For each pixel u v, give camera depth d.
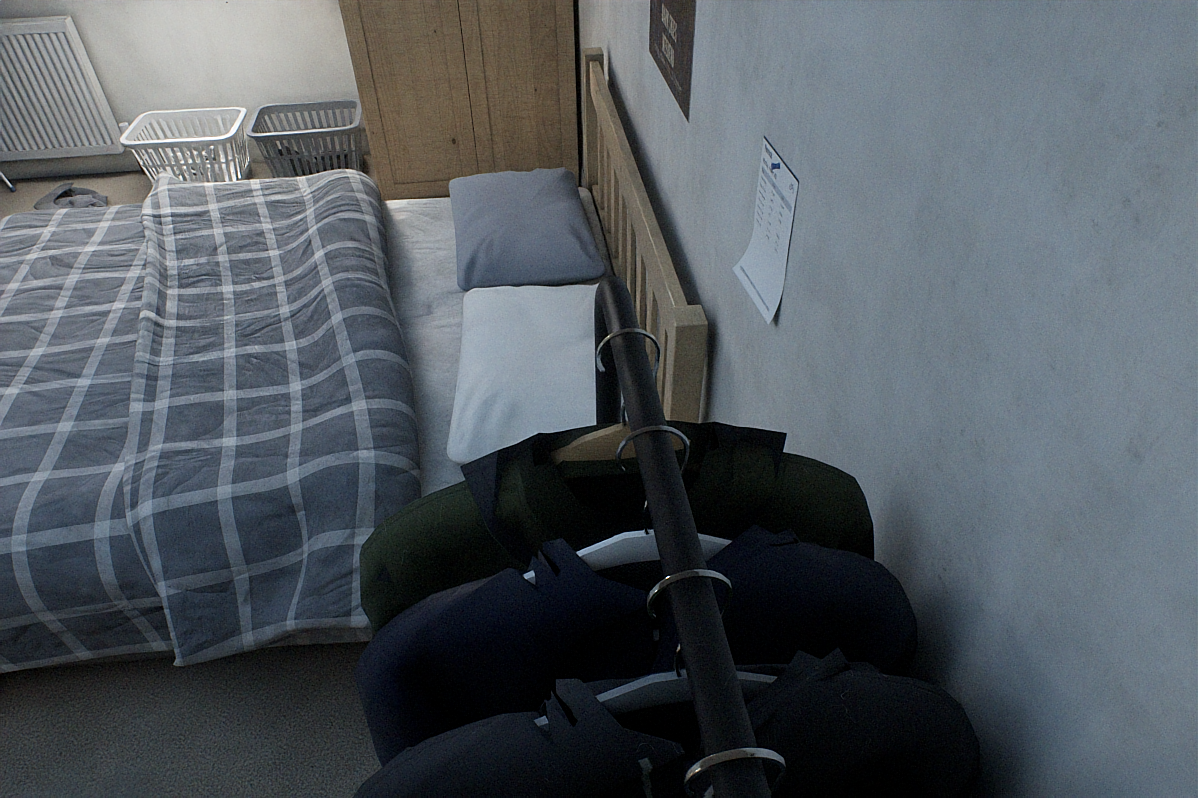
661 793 0.562
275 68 3.774
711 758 0.356
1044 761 0.593
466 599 0.592
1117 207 0.469
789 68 0.970
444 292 2.265
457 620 0.596
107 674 1.975
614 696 0.499
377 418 1.694
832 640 0.698
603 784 0.515
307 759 1.814
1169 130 0.428
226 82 3.787
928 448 0.721
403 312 2.198
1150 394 0.458
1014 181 0.562
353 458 1.596
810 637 0.682
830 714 0.514
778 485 0.686
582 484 0.729
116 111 3.810
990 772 0.670
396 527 0.688
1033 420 0.567
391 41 3.178
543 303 2.027
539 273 2.197
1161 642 0.468
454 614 0.594
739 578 0.589
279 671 1.975
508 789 0.509
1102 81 0.471
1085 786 0.549
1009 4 0.549
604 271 2.232
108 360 1.984
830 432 0.953
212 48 3.681
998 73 0.568
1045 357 0.547
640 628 0.633
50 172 3.948
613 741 0.495
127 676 1.971
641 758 0.499
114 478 1.676
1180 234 0.427
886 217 0.758
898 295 0.749
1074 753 0.558
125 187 3.865
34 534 1.589
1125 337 0.473
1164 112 0.430
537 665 0.625
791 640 0.648
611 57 2.429
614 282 0.643
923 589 0.757
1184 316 0.430
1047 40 0.515
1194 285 0.421
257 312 2.066
